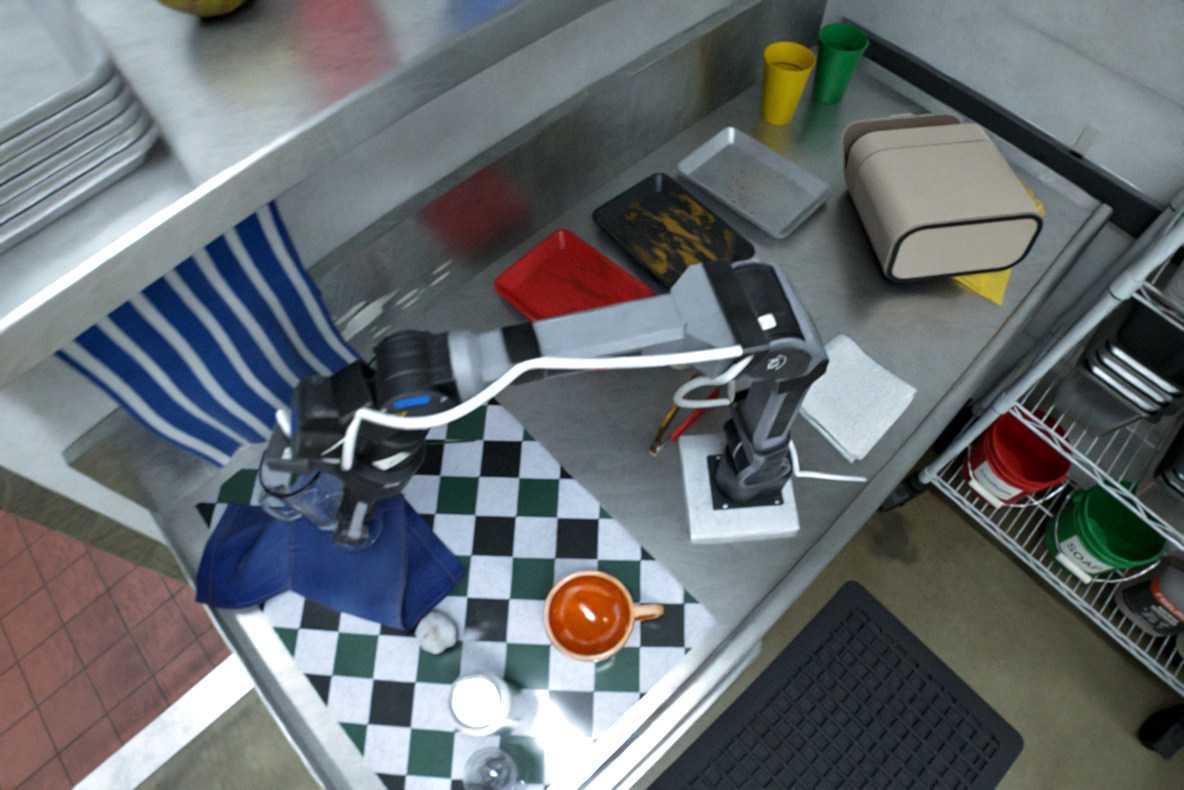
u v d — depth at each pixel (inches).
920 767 58.65
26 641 65.28
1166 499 42.81
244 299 22.87
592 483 36.49
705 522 34.67
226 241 21.18
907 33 49.27
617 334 19.60
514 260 43.64
